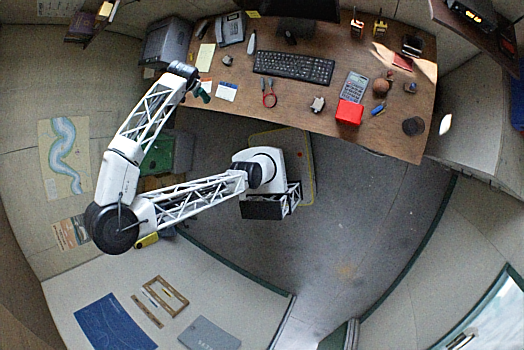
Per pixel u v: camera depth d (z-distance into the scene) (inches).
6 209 19.25
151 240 22.80
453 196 35.36
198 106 45.73
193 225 100.99
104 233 11.61
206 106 44.44
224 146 79.52
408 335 25.34
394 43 22.05
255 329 56.83
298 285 74.91
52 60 26.77
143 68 59.91
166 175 83.10
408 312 33.16
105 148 61.18
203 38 41.07
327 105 31.20
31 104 25.46
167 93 18.84
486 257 12.48
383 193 52.41
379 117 27.08
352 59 26.94
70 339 20.27
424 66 20.21
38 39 16.26
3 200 17.99
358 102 27.97
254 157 42.92
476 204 22.62
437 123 32.00
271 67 33.85
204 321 53.26
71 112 42.75
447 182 39.60
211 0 30.68
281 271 77.86
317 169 62.38
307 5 20.96
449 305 17.56
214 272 83.00
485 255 13.11
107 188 12.59
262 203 41.59
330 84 30.05
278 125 66.17
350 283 62.60
